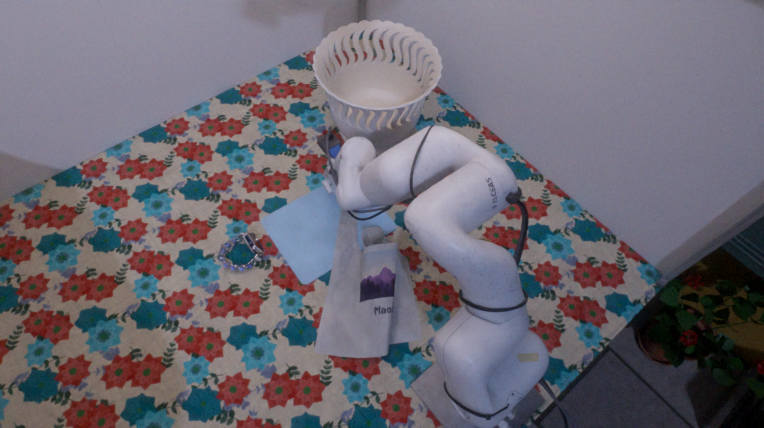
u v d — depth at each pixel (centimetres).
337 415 98.2
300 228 120.5
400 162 70.4
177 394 99.3
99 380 100.2
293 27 145.2
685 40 84.1
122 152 131.8
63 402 97.8
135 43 116.2
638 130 101.2
